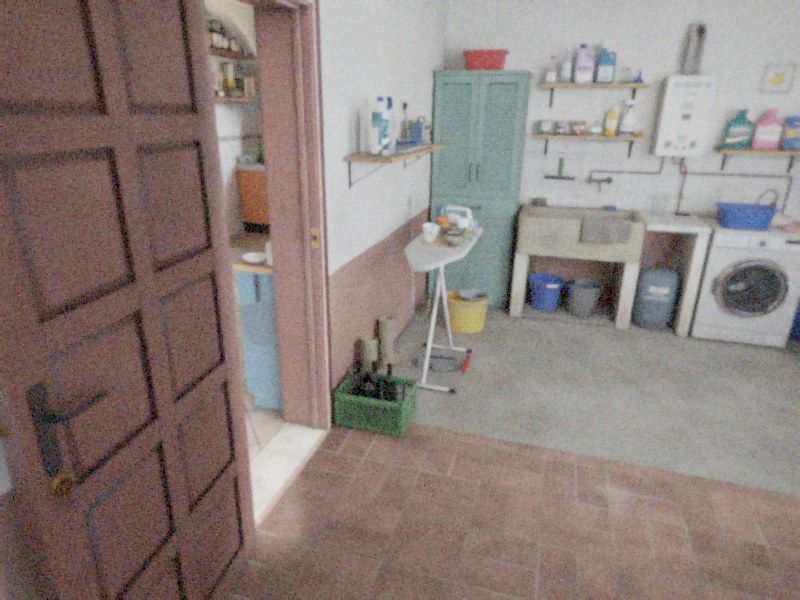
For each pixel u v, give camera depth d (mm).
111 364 1219
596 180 4408
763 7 3802
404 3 3323
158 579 1485
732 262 3830
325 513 2274
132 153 1226
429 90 4142
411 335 4063
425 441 2771
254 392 3038
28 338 999
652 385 3376
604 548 2119
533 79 4368
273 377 2962
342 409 2858
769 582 1989
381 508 2306
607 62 4045
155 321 1356
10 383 971
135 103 1232
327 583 1944
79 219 1095
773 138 3886
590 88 4269
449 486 2445
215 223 1593
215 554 1775
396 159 2655
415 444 2745
